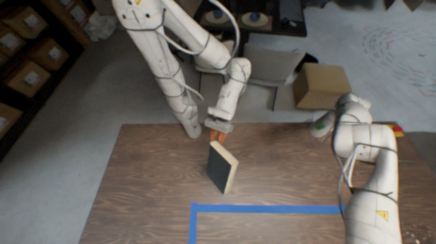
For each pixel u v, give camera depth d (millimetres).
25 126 1799
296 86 1856
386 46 2359
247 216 695
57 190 1435
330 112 738
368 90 1925
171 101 545
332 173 778
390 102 1820
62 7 2192
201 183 775
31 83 1909
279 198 728
